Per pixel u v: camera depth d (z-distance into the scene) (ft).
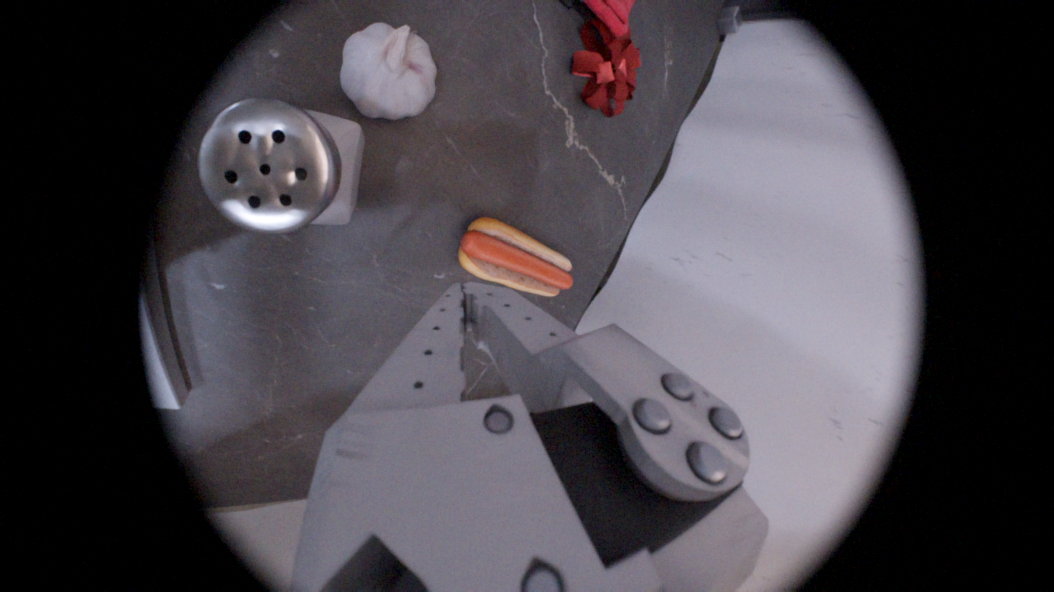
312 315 0.470
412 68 0.271
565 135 0.616
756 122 0.653
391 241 0.510
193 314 0.290
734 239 0.720
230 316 0.347
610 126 0.680
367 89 0.262
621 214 0.943
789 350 0.572
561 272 0.745
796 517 0.421
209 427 0.375
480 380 0.969
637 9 0.479
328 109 0.308
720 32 0.679
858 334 0.413
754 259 0.663
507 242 0.618
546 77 0.493
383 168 0.422
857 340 0.414
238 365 0.391
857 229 0.444
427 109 0.407
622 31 0.420
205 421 0.364
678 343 0.848
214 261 0.291
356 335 0.565
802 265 0.553
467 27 0.347
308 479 0.672
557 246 0.829
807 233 0.559
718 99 0.782
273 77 0.226
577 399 0.182
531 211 0.693
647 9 0.491
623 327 1.013
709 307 0.788
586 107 0.599
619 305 1.060
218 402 0.378
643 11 0.490
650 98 0.701
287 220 0.171
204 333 0.317
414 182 0.474
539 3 0.374
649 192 1.206
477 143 0.504
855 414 0.396
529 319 0.227
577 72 0.518
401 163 0.438
